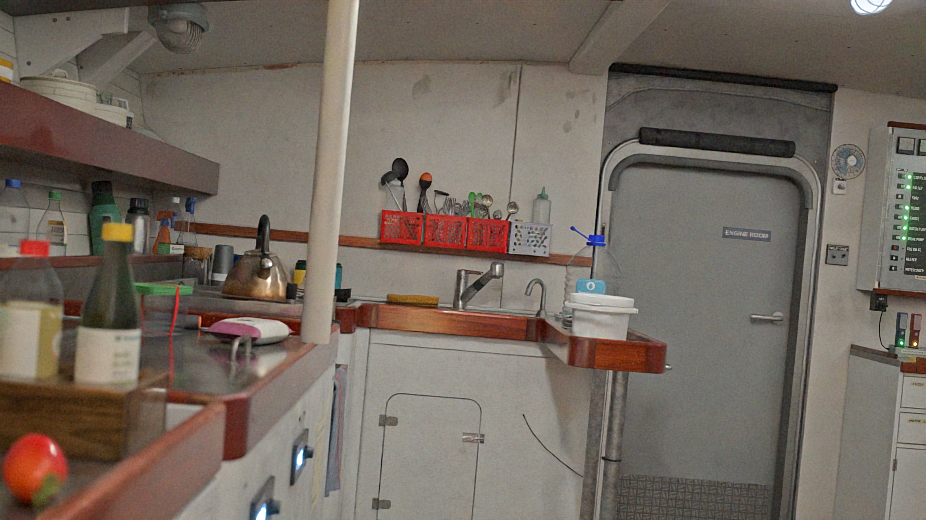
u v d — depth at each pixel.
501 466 3.135
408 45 3.546
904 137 3.699
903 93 3.836
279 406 1.397
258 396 1.214
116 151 2.585
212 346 1.891
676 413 3.980
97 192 3.029
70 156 2.268
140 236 3.144
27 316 0.953
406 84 3.815
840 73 3.642
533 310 3.846
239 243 3.803
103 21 2.638
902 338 3.649
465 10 3.028
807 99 3.901
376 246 3.802
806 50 3.345
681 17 3.035
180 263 3.337
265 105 3.797
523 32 3.329
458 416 3.127
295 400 1.565
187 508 0.949
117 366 0.963
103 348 0.956
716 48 3.437
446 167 3.826
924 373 3.450
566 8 2.985
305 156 3.806
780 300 3.987
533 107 3.832
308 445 1.829
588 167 3.844
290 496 1.630
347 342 2.852
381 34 3.354
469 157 3.828
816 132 3.905
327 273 1.785
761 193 3.977
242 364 1.675
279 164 3.803
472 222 3.762
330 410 2.201
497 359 3.129
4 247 2.154
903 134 3.712
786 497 3.901
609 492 2.545
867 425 3.678
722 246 3.975
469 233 3.708
